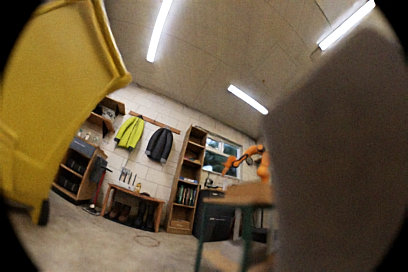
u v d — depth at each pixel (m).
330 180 0.166
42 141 0.215
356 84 0.114
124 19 0.979
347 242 0.069
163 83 2.187
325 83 0.198
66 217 0.358
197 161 1.915
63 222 0.286
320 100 0.216
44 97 0.196
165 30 1.258
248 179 2.634
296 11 0.692
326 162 0.186
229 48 1.464
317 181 0.197
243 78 1.889
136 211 1.300
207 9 0.975
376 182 0.063
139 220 1.085
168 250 0.680
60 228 0.220
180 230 1.243
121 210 1.190
